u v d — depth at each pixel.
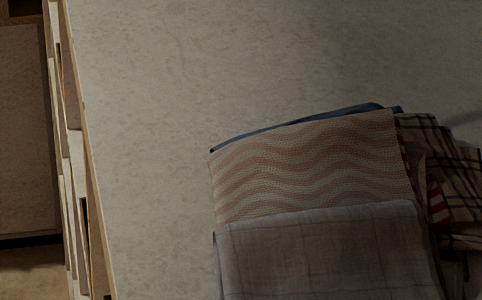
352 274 0.542
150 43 0.773
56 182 2.482
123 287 0.570
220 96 0.708
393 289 0.536
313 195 0.583
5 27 2.166
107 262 0.614
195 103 0.704
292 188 0.588
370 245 0.546
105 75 0.744
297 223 0.554
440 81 0.695
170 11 0.808
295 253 0.550
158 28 0.789
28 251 2.637
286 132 0.612
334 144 0.601
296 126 0.613
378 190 0.581
